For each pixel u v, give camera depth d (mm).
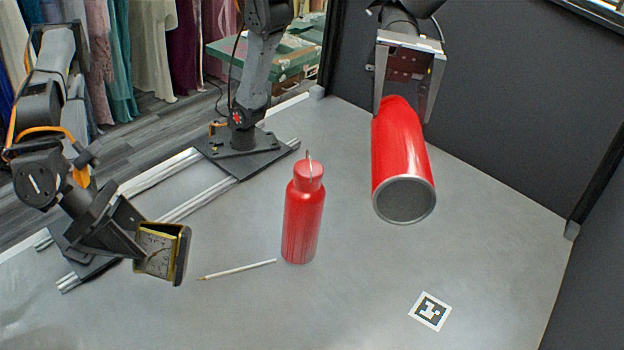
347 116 1281
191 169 995
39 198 412
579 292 636
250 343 659
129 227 579
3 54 1865
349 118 1273
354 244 870
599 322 454
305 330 694
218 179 979
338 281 788
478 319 741
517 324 733
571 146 920
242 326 683
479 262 863
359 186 1023
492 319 742
